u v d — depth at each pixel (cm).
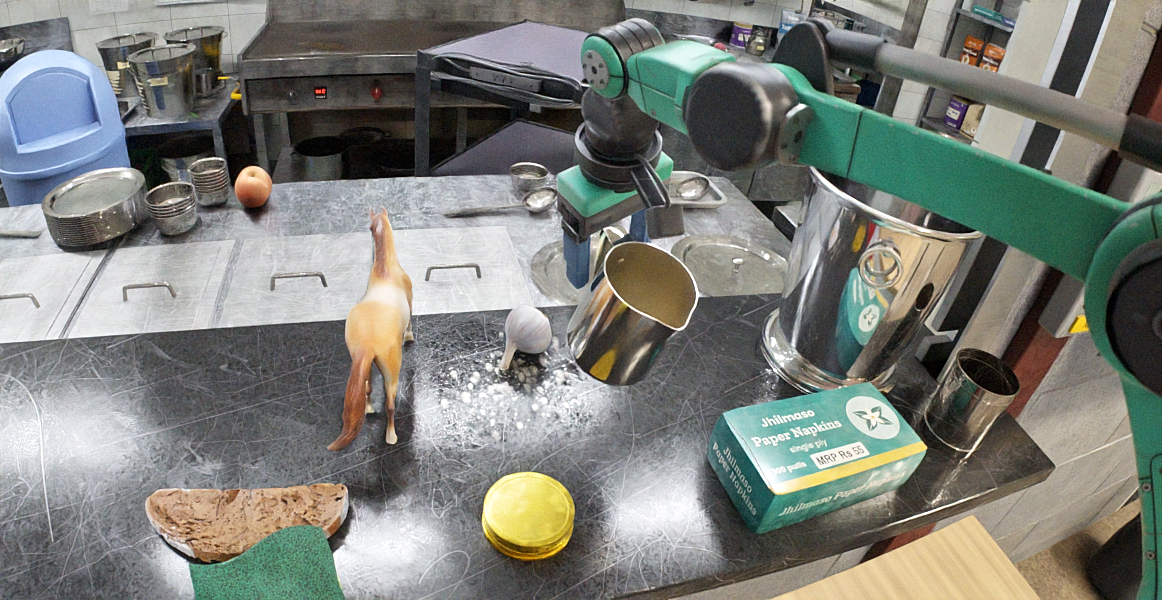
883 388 68.6
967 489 59.6
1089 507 164.5
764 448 53.9
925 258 55.5
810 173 61.2
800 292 66.6
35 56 146.2
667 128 287.2
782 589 109.5
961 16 364.4
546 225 125.0
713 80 27.7
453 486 54.1
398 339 52.4
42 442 49.1
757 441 54.6
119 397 55.6
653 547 51.3
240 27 268.4
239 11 263.6
